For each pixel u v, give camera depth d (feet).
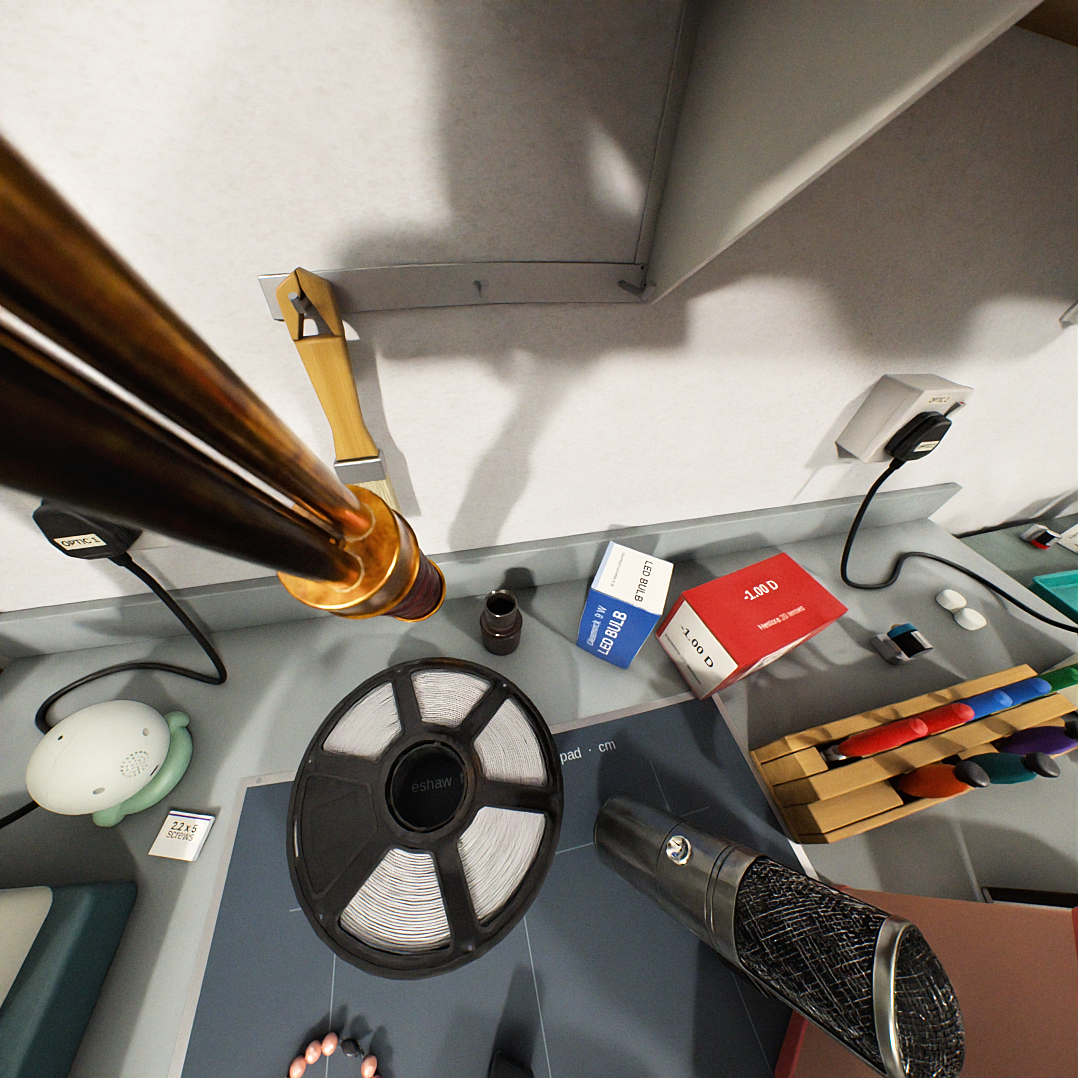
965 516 2.010
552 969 0.682
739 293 0.790
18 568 0.925
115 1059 0.562
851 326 0.902
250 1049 0.585
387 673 0.959
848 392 1.078
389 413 0.853
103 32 0.374
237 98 0.441
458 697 0.926
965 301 0.902
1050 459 1.714
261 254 0.577
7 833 0.792
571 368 0.861
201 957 0.670
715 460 1.192
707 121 0.488
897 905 0.603
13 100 0.391
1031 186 0.704
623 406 0.969
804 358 0.954
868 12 0.283
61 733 0.718
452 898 0.629
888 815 0.766
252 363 0.702
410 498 1.058
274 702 1.082
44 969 0.546
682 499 1.309
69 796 0.684
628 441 1.062
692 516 1.398
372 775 0.779
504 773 0.797
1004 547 1.985
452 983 0.665
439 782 0.944
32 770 0.676
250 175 0.502
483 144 0.533
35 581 0.972
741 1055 0.589
